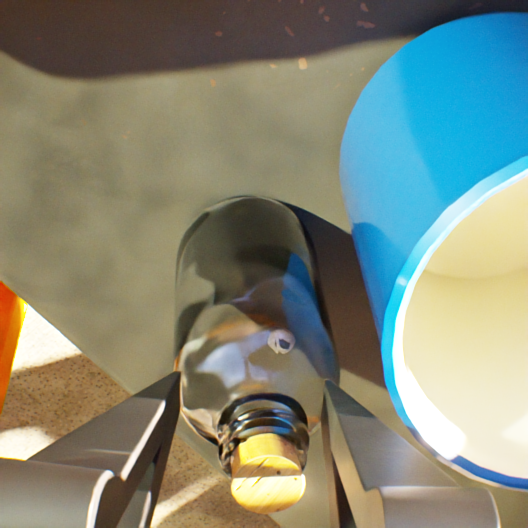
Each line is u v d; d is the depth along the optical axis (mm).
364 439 217
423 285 302
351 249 314
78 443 208
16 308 719
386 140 251
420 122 241
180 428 341
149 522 229
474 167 210
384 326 217
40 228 304
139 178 298
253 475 222
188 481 1098
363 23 281
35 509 177
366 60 286
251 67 285
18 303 727
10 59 279
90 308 317
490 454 241
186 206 303
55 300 315
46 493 178
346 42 283
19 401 1036
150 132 292
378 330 234
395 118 254
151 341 324
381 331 225
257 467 222
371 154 258
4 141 290
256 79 287
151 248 309
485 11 282
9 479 180
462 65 250
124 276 313
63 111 287
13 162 293
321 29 281
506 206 304
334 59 285
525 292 304
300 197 304
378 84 275
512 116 219
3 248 306
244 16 278
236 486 223
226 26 279
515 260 312
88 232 305
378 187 244
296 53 284
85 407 1044
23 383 1026
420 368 252
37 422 1049
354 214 265
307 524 364
